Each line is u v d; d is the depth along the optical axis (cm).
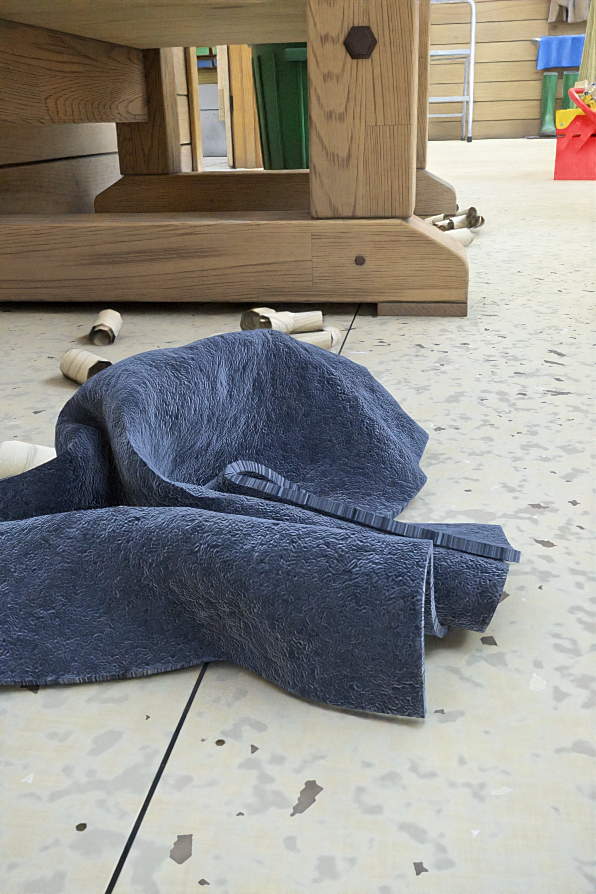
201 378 36.0
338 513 30.3
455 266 76.8
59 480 34.1
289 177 146.3
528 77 555.5
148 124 147.3
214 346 37.3
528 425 50.7
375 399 46.0
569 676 28.1
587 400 54.7
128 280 81.8
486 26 549.2
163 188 150.1
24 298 84.1
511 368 62.0
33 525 30.7
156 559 28.9
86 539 30.0
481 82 561.0
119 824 22.8
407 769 24.4
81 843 22.2
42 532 30.4
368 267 78.0
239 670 28.9
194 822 22.8
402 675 25.8
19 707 27.5
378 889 20.6
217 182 148.4
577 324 74.0
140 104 142.6
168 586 28.8
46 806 23.4
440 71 562.0
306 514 30.1
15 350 71.1
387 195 76.1
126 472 31.3
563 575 34.2
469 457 46.2
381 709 26.2
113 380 33.8
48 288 83.3
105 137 168.3
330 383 40.8
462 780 23.9
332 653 26.4
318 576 26.7
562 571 34.5
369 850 21.7
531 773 24.1
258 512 29.8
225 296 80.9
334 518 30.4
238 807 23.2
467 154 377.2
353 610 26.1
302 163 166.9
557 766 24.3
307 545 27.3
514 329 73.0
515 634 30.5
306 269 78.9
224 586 27.8
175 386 34.8
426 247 76.6
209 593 28.2
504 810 22.8
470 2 518.4
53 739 26.0
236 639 28.5
